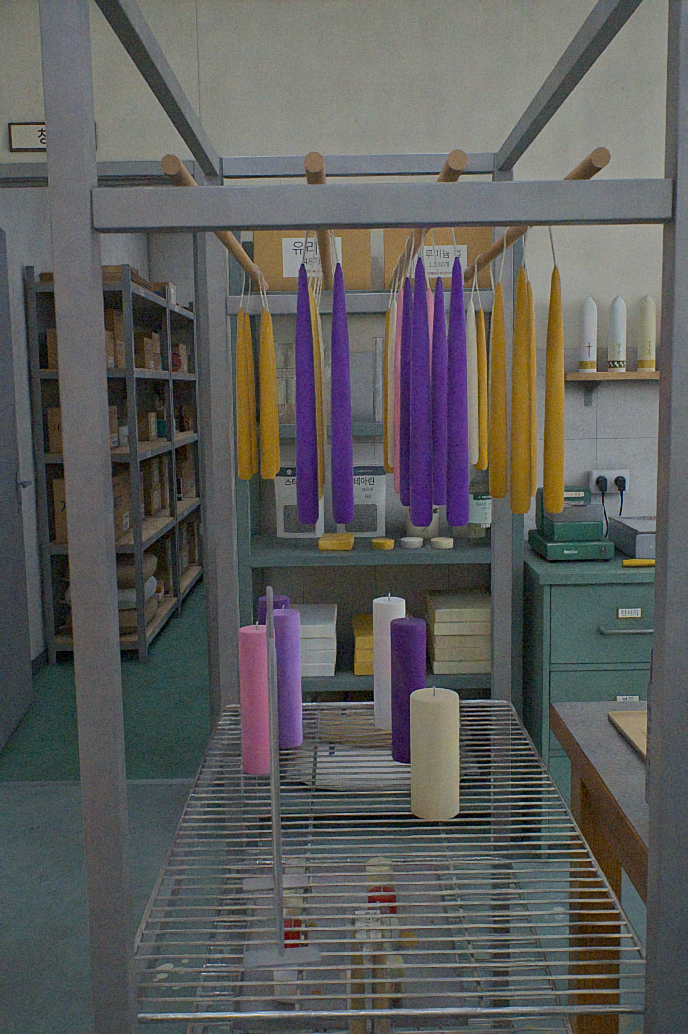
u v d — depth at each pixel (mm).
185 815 1243
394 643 1383
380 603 1513
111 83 3194
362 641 2995
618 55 3195
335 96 3207
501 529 1640
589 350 3180
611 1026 1627
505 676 1673
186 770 3653
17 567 4241
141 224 734
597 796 1348
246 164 1567
